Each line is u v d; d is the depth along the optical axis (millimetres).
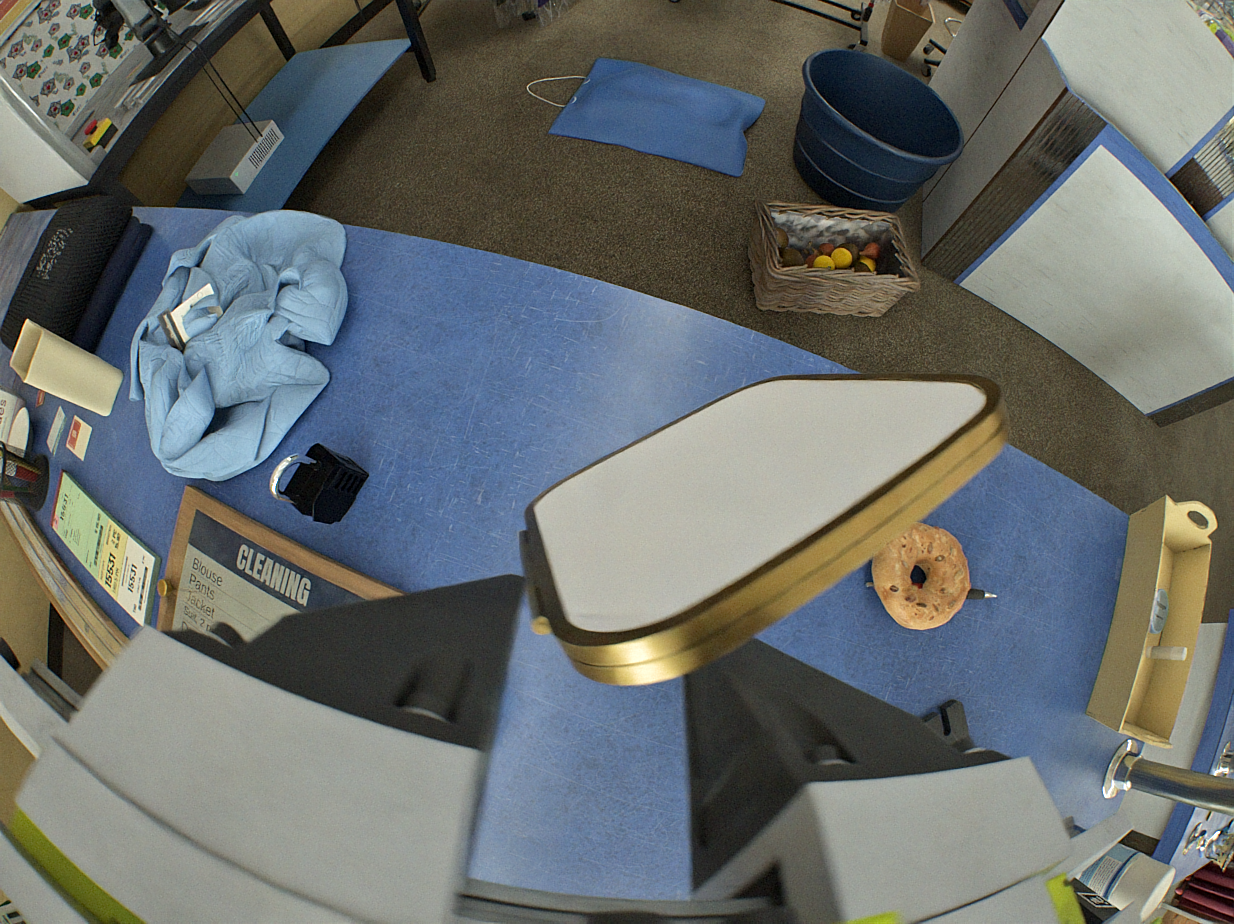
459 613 80
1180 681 278
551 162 1513
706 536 104
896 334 1394
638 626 84
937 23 1827
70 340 381
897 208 1428
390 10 1796
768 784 55
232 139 1206
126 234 412
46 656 1075
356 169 1536
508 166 1513
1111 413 1353
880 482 88
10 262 496
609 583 104
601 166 1507
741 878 51
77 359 328
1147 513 338
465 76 1625
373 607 72
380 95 1623
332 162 1551
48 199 586
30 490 373
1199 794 157
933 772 51
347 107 1328
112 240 390
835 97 1380
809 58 1149
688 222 1461
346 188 1519
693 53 1641
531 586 125
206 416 356
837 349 1383
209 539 360
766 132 1545
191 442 359
